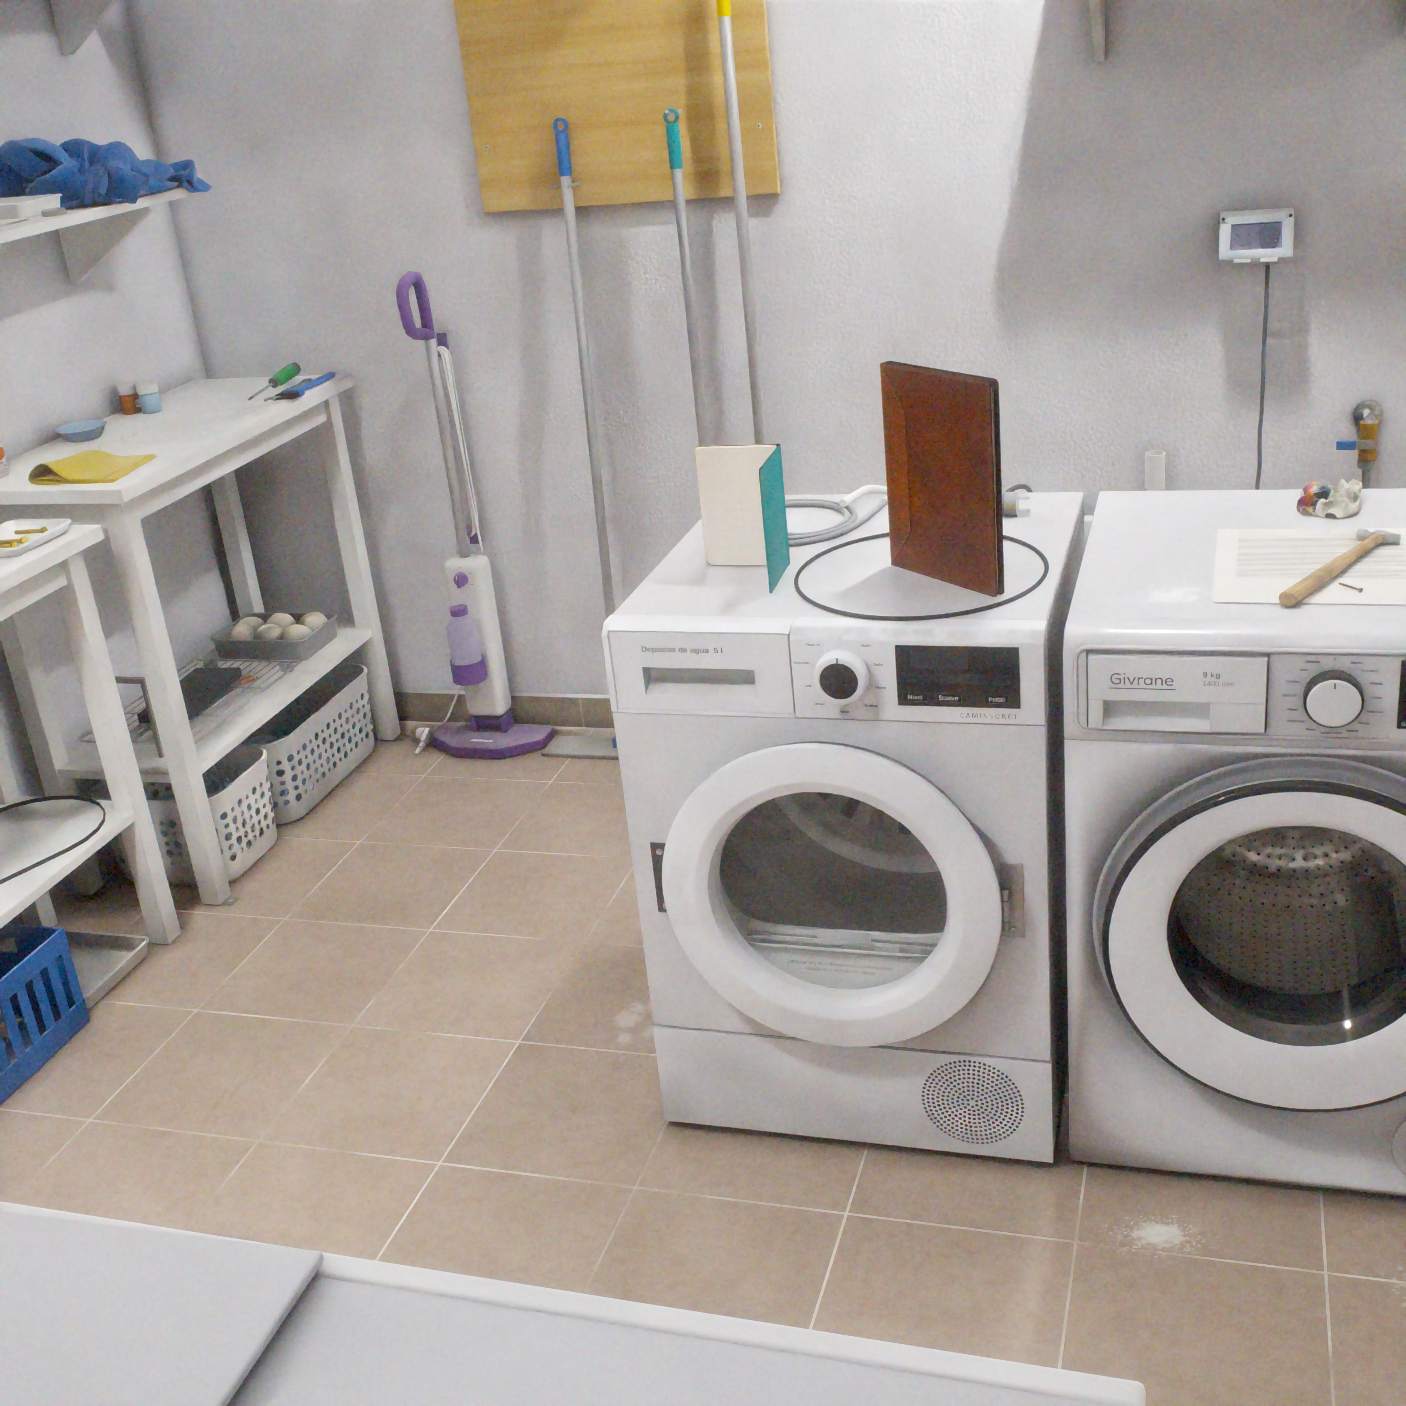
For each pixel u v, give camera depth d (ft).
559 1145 8.473
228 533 13.043
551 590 12.889
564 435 12.315
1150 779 6.978
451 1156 8.477
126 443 10.994
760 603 7.471
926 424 7.259
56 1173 8.669
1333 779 6.775
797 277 11.328
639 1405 1.074
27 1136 8.992
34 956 9.506
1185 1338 6.904
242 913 11.040
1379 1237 7.322
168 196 11.001
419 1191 8.250
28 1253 1.236
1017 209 10.734
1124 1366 6.800
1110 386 11.025
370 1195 8.257
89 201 10.368
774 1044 8.092
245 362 12.839
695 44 10.832
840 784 7.222
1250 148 10.194
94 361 11.705
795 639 7.157
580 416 12.215
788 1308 7.280
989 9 10.295
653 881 7.908
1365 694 6.551
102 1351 1.135
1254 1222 7.482
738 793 7.394
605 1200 8.051
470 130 11.565
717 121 10.994
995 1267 7.384
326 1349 1.142
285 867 11.586
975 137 10.627
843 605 7.343
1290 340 10.583
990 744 7.106
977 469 7.079
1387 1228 7.368
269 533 13.424
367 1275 1.202
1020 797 7.168
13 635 10.696
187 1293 1.180
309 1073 9.274
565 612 12.933
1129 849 7.170
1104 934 7.179
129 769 10.285
